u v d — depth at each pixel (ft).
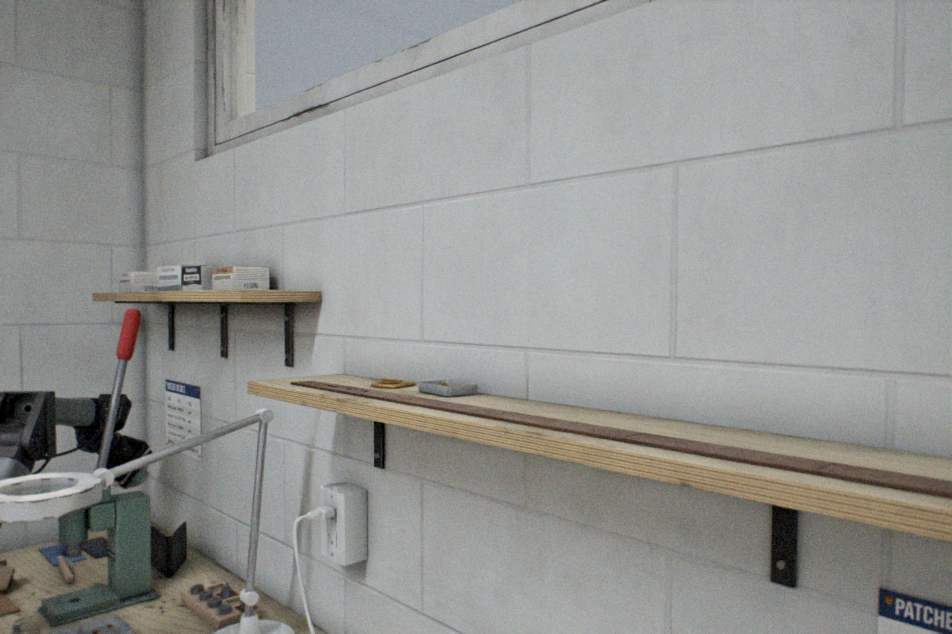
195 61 5.163
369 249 3.613
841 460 1.746
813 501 1.513
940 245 1.803
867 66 1.917
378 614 3.628
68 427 5.611
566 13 2.801
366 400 2.776
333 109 4.003
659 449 1.869
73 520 4.141
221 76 5.076
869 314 1.927
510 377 2.913
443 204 3.192
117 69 5.785
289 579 4.293
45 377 5.485
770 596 2.144
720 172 2.231
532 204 2.805
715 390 2.259
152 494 5.968
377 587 3.629
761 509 2.158
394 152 3.445
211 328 5.029
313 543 4.079
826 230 2.004
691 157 2.302
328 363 3.919
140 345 5.983
